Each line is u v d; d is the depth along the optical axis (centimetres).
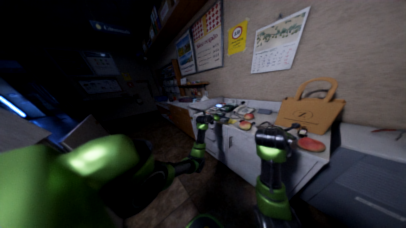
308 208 72.6
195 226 55.1
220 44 104.3
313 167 43.0
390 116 51.4
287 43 66.7
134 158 16.3
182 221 71.9
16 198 7.1
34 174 9.3
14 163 11.0
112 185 13.6
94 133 103.6
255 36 78.1
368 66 50.0
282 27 65.2
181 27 134.8
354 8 46.5
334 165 51.3
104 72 268.8
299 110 54.8
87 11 165.6
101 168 13.2
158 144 171.2
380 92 50.6
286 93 80.4
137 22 204.8
